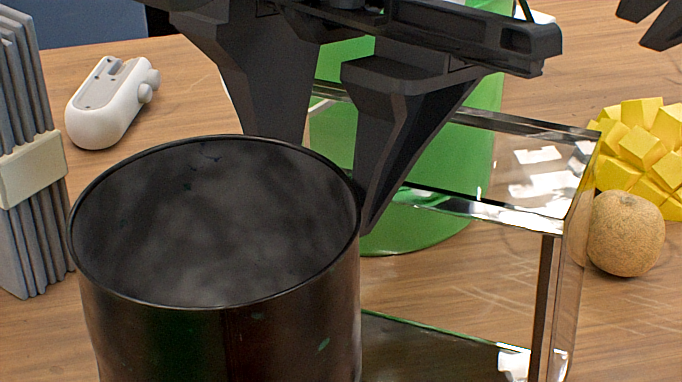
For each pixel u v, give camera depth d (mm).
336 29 413
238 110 444
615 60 877
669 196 711
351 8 379
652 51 887
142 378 385
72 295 668
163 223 452
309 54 457
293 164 437
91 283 375
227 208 458
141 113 831
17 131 612
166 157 437
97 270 428
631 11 339
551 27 371
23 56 598
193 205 454
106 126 779
